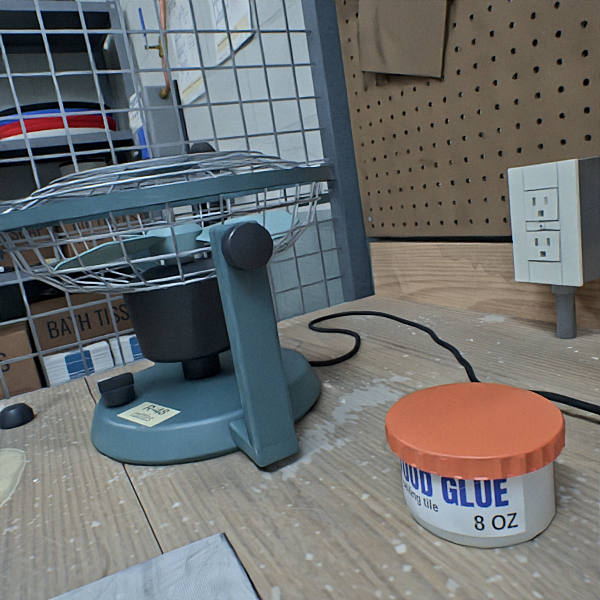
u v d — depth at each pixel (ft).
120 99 7.256
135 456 1.284
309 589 0.803
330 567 0.842
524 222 1.639
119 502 1.144
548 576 0.753
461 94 1.995
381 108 2.395
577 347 1.603
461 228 2.140
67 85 7.004
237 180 1.066
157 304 1.359
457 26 1.917
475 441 0.814
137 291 1.286
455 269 2.245
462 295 2.245
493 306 2.107
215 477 1.182
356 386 1.583
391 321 2.240
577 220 1.485
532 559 0.790
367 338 2.062
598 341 1.624
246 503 1.060
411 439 0.852
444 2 1.902
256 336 1.089
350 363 1.796
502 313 2.074
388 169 2.455
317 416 1.415
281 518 0.991
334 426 1.339
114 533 1.032
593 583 0.728
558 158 1.695
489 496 0.798
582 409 1.143
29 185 6.926
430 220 2.289
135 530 1.031
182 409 1.345
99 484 1.239
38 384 5.940
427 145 2.196
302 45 2.975
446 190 2.162
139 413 1.345
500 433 0.826
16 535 1.082
